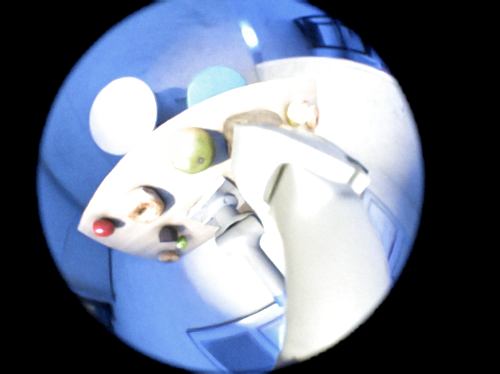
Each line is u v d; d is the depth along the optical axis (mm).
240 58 590
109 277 326
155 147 161
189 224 321
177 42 316
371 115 209
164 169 192
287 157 63
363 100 206
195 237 382
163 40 253
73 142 231
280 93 215
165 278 366
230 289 297
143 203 168
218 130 206
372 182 295
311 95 268
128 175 154
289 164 65
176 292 311
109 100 171
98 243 444
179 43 329
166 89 536
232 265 363
